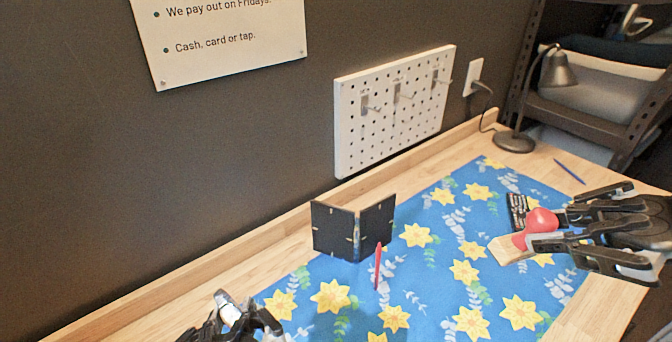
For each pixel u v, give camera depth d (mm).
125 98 512
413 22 840
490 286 731
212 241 740
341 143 836
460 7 933
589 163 1114
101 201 554
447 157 1139
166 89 544
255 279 745
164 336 639
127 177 565
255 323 396
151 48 501
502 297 709
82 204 537
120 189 566
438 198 965
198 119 600
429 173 1064
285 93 691
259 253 803
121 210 583
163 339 635
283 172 783
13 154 459
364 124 862
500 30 1121
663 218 313
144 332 645
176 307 689
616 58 1319
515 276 752
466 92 1147
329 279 743
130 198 584
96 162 524
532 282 738
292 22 628
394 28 807
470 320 668
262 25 594
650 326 1616
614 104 1152
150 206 614
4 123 441
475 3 968
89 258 582
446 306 693
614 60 1325
